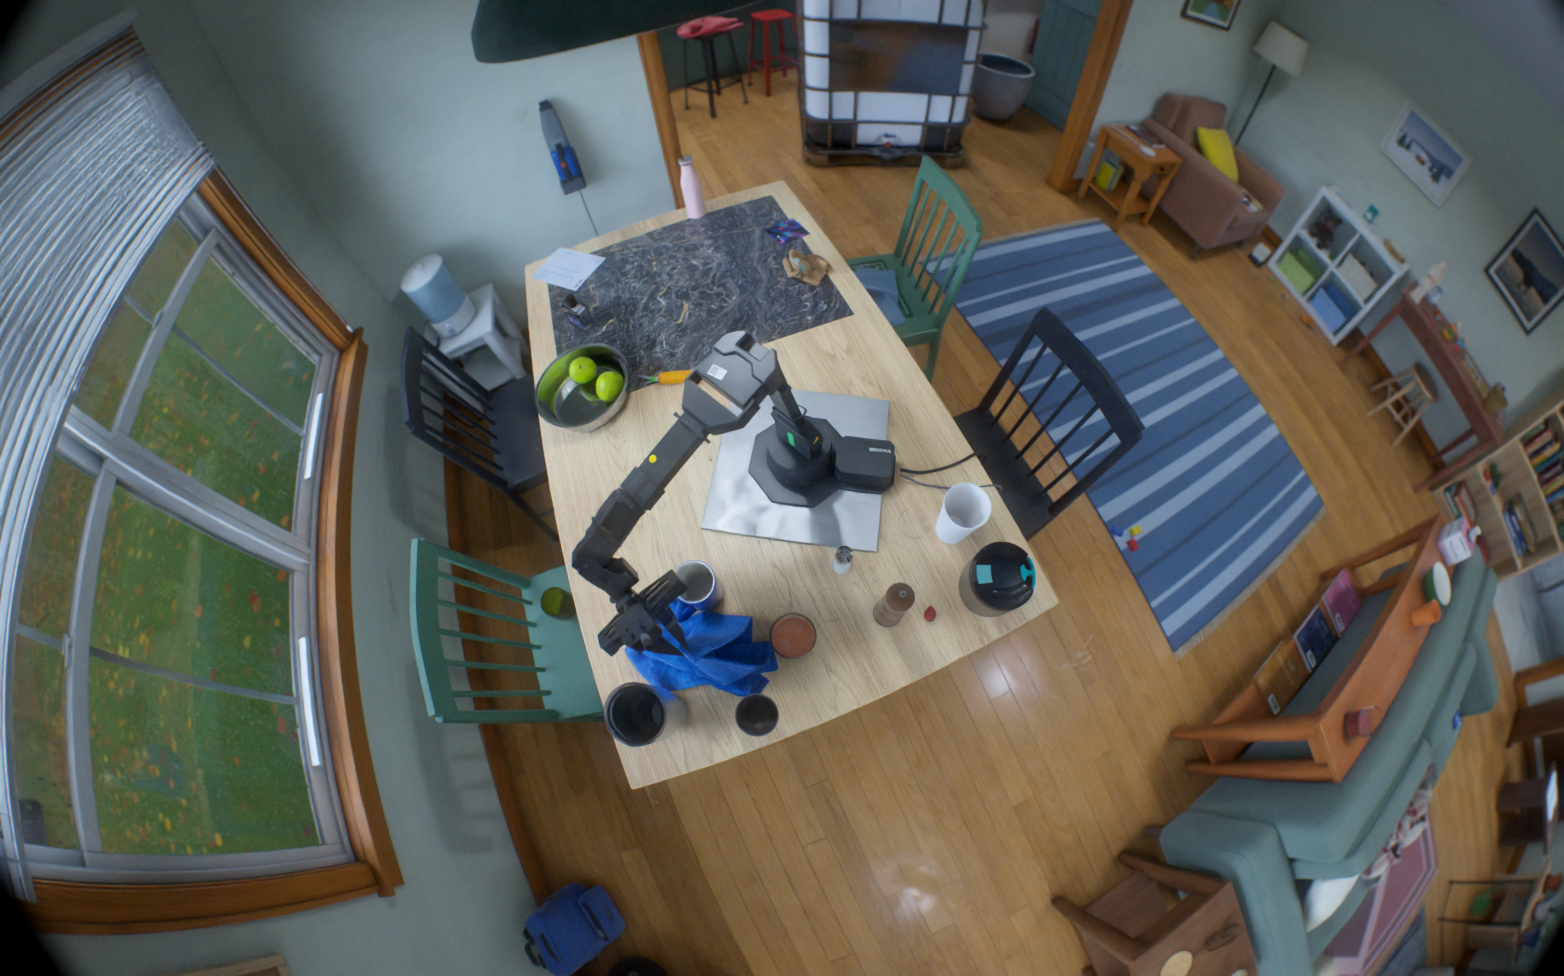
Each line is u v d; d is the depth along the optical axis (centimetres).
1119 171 239.6
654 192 187.5
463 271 175.7
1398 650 74.8
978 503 91.6
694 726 83.5
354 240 137.3
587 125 150.4
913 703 150.2
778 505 101.8
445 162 135.1
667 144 169.5
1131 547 167.1
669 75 341.3
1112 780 131.6
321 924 42.7
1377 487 170.7
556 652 117.3
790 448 98.2
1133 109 222.8
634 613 59.4
